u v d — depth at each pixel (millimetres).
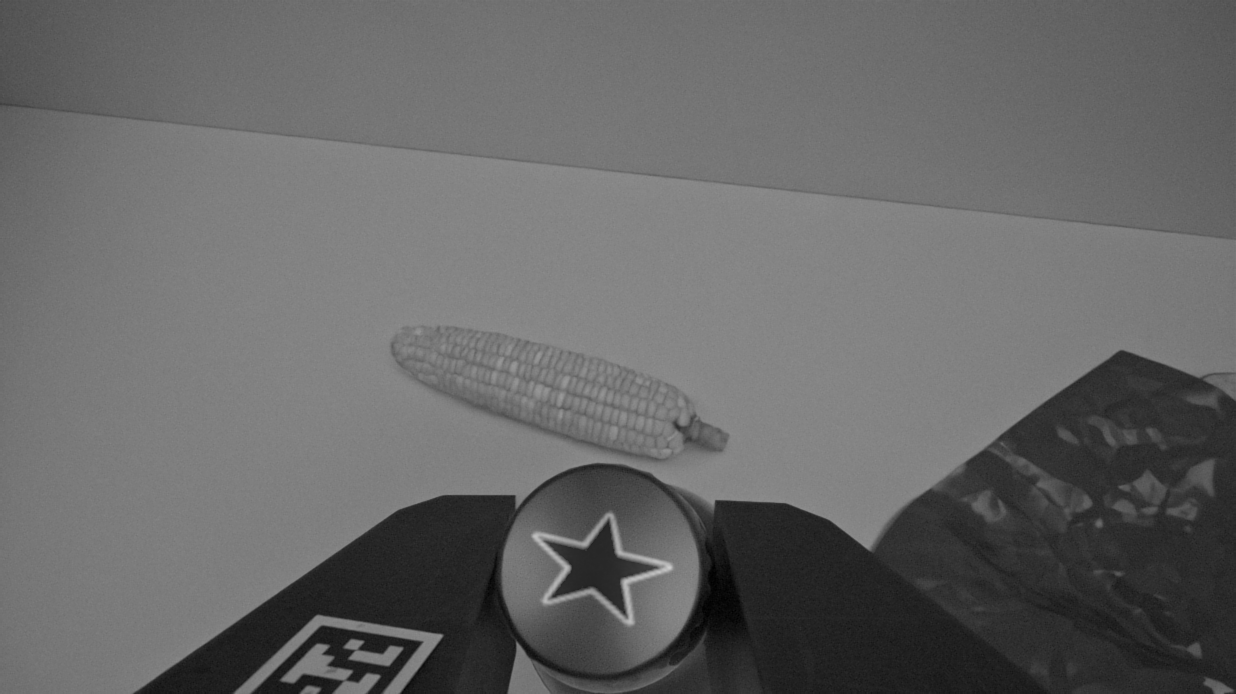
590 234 534
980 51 449
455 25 470
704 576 84
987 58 453
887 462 460
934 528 423
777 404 476
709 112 508
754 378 484
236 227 523
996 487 453
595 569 84
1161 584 418
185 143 558
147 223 522
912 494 451
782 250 535
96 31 502
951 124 496
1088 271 538
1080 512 444
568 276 516
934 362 496
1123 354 499
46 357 469
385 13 468
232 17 482
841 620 84
